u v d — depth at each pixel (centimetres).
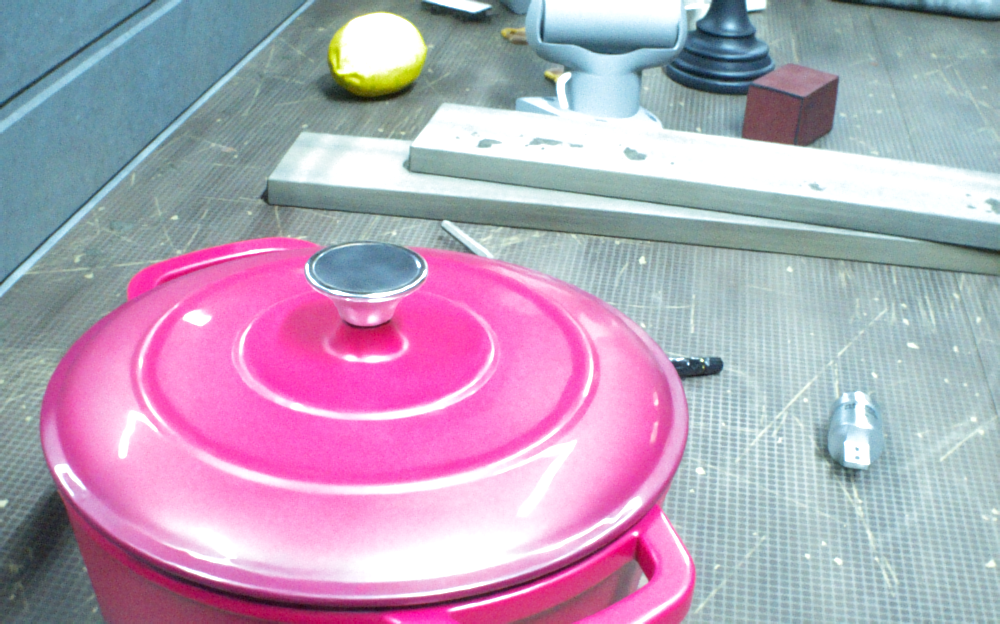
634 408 48.9
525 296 55.0
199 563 41.3
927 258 89.9
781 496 66.4
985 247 88.5
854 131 113.8
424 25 135.0
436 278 55.8
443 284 55.3
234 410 46.2
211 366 48.7
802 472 68.4
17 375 73.0
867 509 65.7
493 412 46.9
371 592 40.6
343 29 112.1
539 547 42.7
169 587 42.2
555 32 103.0
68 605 56.7
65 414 47.6
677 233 91.4
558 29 102.8
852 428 67.5
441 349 50.3
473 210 92.5
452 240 90.7
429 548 41.7
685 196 91.5
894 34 141.7
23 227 84.0
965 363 79.1
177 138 105.1
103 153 95.0
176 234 89.7
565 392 48.6
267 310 52.2
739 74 119.5
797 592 59.9
